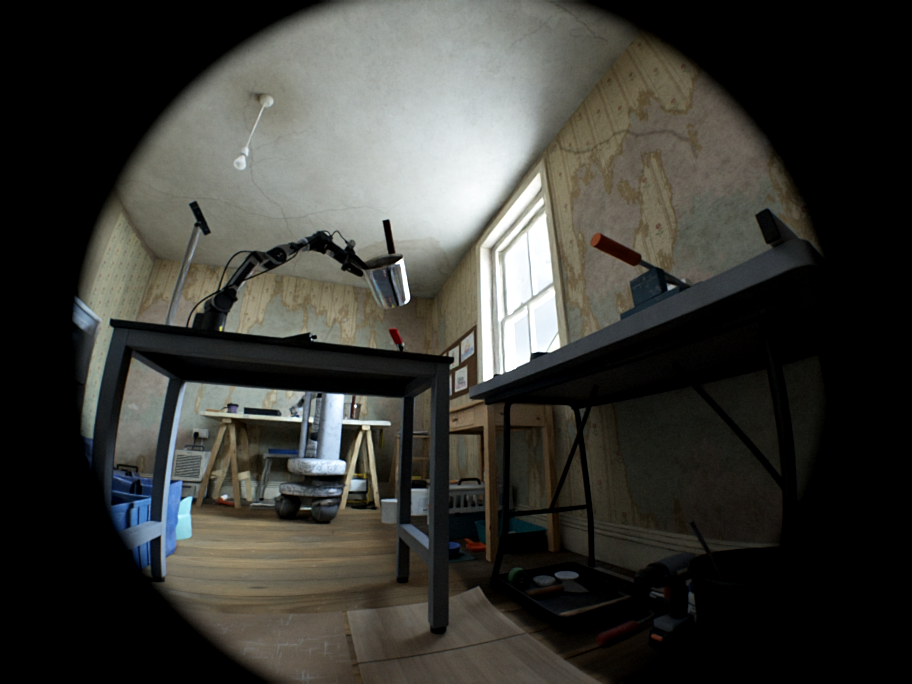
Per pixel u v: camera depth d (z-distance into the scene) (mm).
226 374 1175
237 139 2065
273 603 935
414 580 1224
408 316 4335
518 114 1979
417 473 3819
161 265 3384
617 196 1570
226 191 2532
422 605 993
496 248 3060
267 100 1788
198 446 2927
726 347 752
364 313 4128
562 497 1719
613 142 1610
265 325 3657
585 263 1757
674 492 1147
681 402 1174
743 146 975
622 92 1551
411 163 2370
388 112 1965
